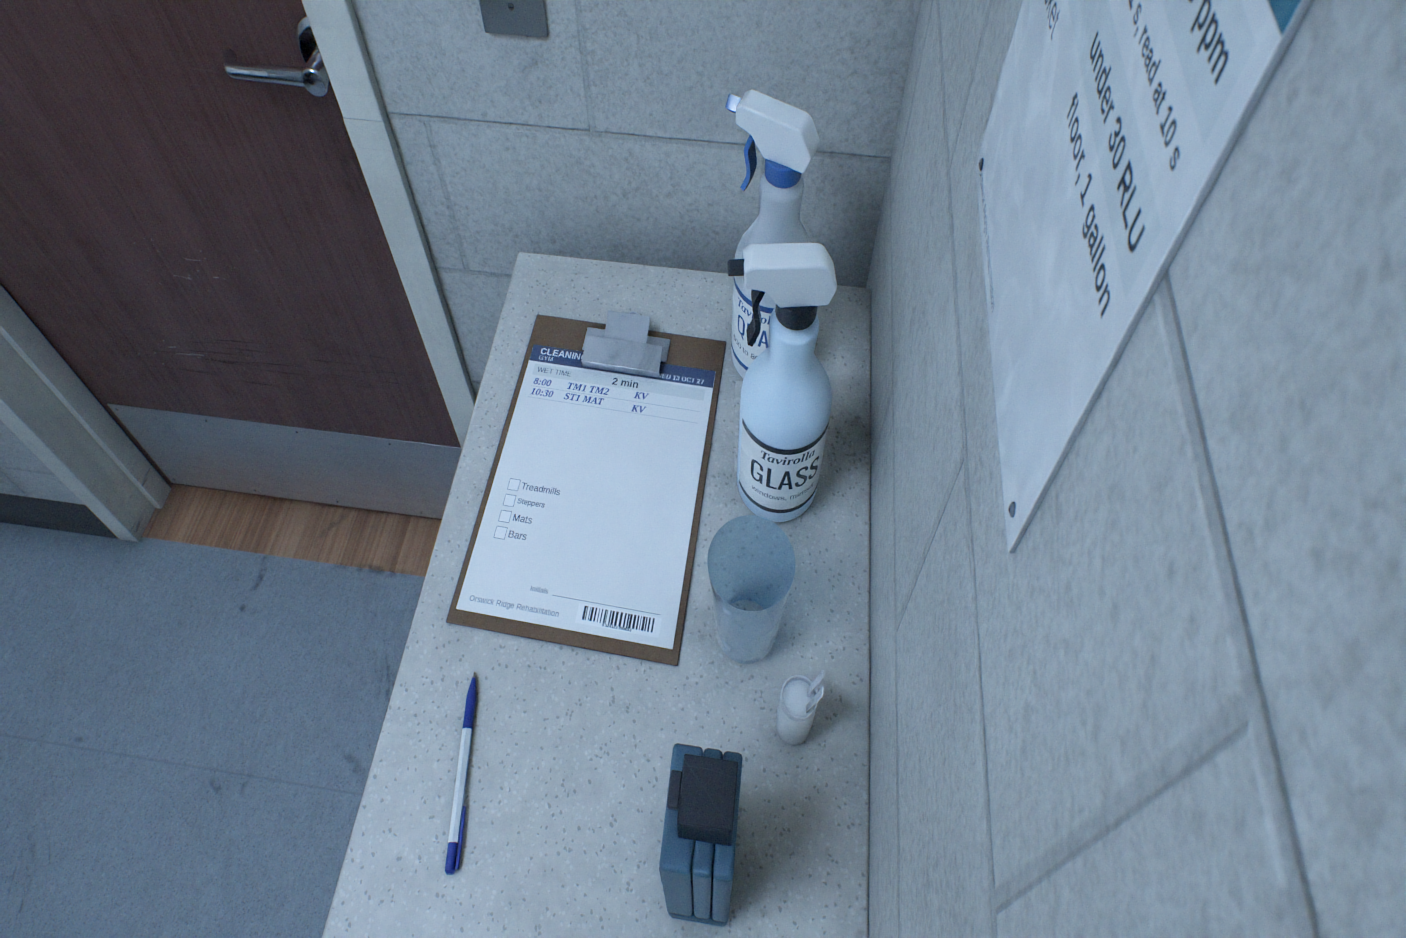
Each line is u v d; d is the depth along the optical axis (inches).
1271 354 7.51
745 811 26.98
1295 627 6.88
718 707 28.65
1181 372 9.11
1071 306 12.29
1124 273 10.53
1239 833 7.40
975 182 19.47
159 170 47.85
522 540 31.73
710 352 36.07
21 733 65.18
